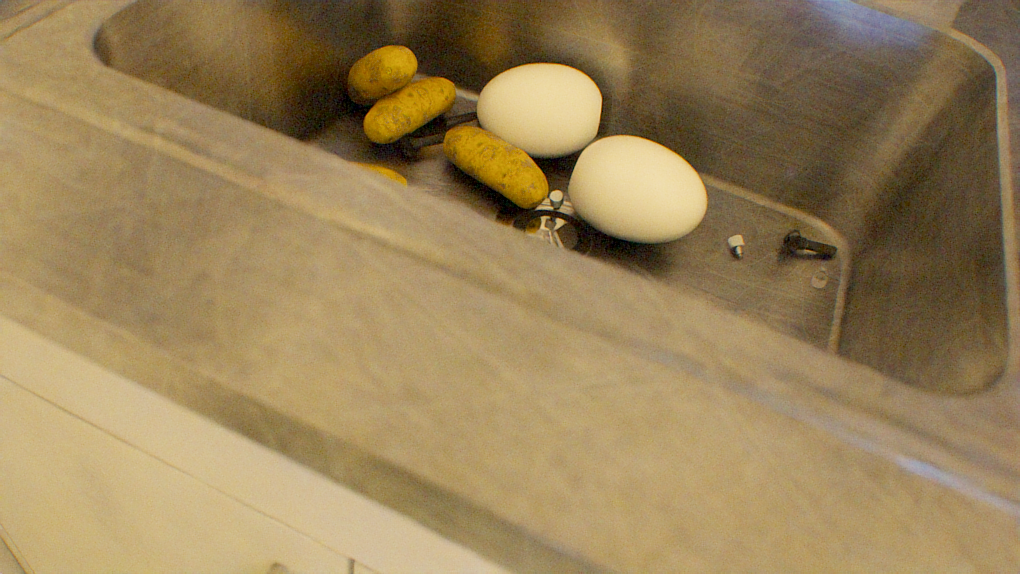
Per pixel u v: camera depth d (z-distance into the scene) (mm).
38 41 375
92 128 337
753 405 272
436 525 255
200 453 403
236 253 295
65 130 334
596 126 610
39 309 281
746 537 238
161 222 302
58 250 287
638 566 228
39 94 345
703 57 591
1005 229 361
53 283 277
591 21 612
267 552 457
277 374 260
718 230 610
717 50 583
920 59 520
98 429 448
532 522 234
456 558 352
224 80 510
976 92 486
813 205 624
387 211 316
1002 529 248
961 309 369
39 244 288
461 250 303
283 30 549
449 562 358
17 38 376
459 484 240
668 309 296
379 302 286
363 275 295
